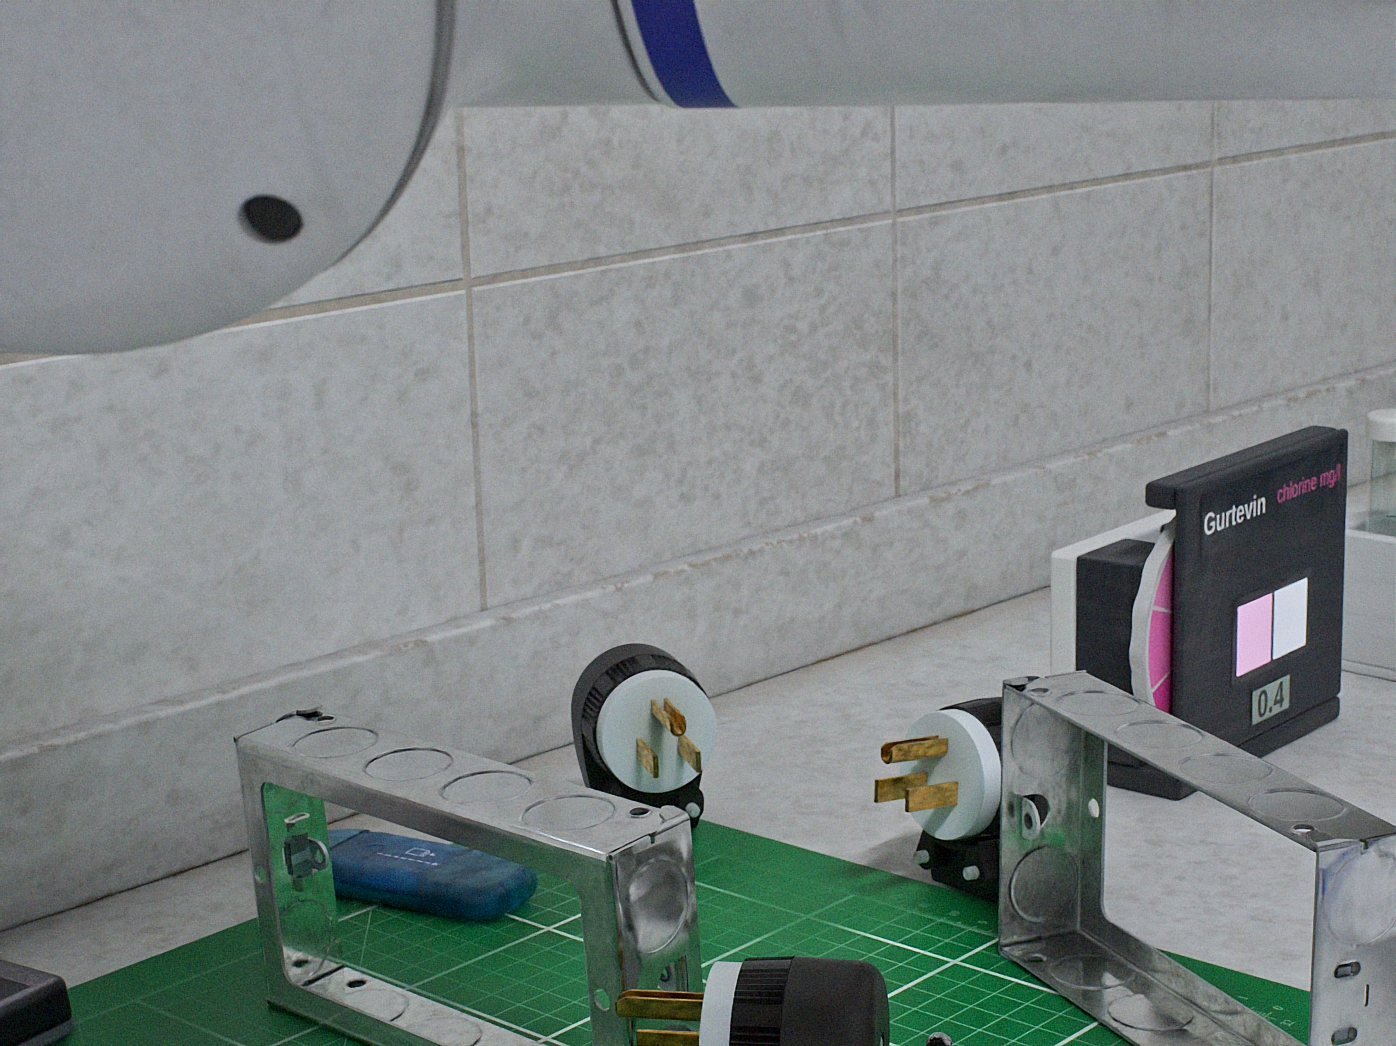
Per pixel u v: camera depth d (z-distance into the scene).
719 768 0.848
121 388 0.746
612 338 0.880
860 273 0.964
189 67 0.258
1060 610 0.819
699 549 0.925
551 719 0.867
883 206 0.968
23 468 0.728
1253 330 1.155
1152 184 1.086
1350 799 0.802
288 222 0.269
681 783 0.768
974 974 0.674
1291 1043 0.610
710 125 0.898
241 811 0.782
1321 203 1.179
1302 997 0.654
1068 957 0.676
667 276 0.894
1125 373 1.092
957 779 0.714
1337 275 1.198
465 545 0.847
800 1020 0.536
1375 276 1.222
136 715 0.753
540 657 0.859
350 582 0.816
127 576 0.757
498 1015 0.658
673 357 0.902
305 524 0.800
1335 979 0.560
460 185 0.825
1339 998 0.562
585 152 0.859
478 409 0.843
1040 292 1.043
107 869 0.751
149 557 0.761
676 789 0.775
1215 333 1.134
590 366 0.875
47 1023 0.645
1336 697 0.877
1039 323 1.045
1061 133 1.037
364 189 0.268
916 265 0.986
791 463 0.953
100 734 0.742
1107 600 0.806
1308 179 1.169
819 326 0.953
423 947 0.702
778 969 0.547
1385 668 0.919
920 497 0.992
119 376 0.745
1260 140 1.137
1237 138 1.125
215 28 0.255
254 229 0.271
